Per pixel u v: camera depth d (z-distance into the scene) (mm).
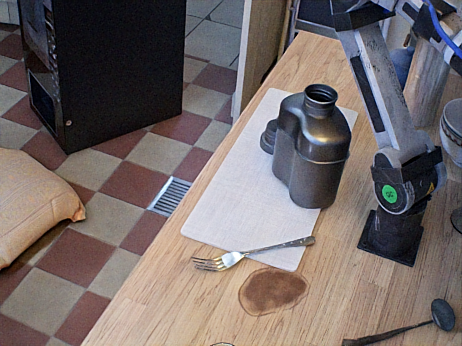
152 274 887
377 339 823
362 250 953
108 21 2205
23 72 2859
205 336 816
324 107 923
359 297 884
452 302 887
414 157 893
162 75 2508
